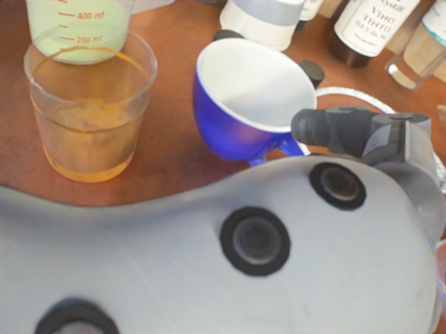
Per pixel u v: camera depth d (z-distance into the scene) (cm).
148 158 28.5
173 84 34.3
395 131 7.9
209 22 42.8
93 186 25.5
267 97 31.4
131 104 31.2
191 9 43.4
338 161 5.1
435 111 48.7
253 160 28.8
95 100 30.2
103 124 29.0
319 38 49.3
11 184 23.5
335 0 51.9
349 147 11.1
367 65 47.6
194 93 25.6
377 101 43.2
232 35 36.5
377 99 44.8
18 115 26.9
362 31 42.7
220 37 35.6
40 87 29.1
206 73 28.4
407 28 51.6
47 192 24.1
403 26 51.6
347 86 44.1
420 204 5.1
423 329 5.1
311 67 40.0
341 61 47.5
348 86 44.2
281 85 30.2
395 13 39.6
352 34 43.8
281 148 25.3
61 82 30.2
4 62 29.5
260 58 29.8
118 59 34.1
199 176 29.0
